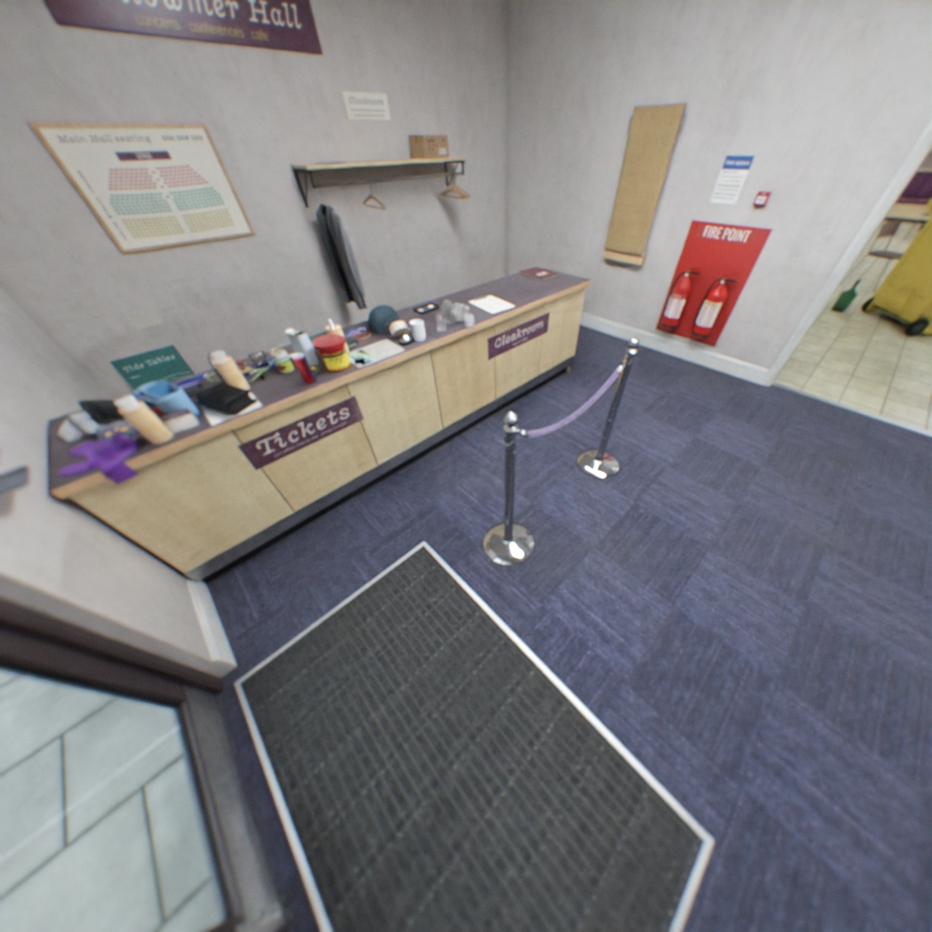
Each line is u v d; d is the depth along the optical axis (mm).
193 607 1613
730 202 2772
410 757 1329
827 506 2196
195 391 1632
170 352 2746
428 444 2499
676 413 2951
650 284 3535
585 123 3211
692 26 2439
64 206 2070
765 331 3048
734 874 1111
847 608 1725
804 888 1088
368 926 1044
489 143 3717
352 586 1846
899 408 2959
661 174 2942
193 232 2494
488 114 3553
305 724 1408
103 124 2014
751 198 2676
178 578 1667
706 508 2198
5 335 1691
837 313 4524
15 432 1257
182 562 1665
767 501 2233
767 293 2903
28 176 1939
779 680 1502
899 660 1553
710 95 2549
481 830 1186
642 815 1206
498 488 2348
